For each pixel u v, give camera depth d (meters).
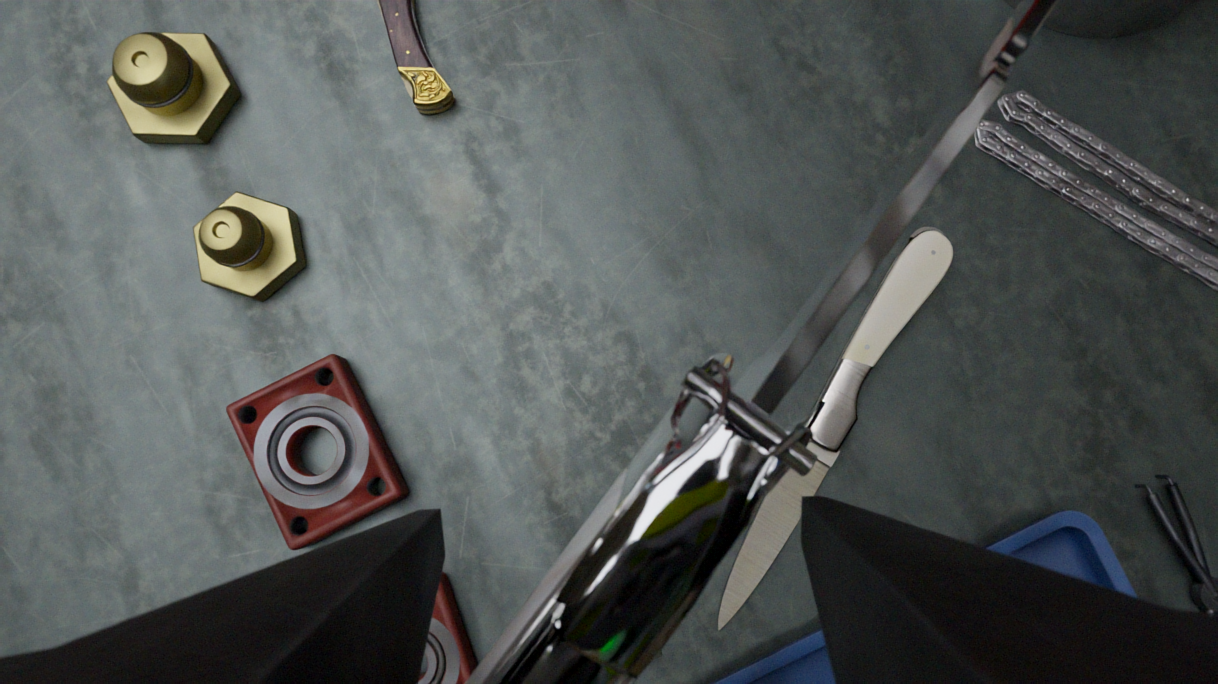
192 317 0.425
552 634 0.080
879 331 0.415
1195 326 0.431
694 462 0.079
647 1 0.450
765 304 0.430
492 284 0.429
